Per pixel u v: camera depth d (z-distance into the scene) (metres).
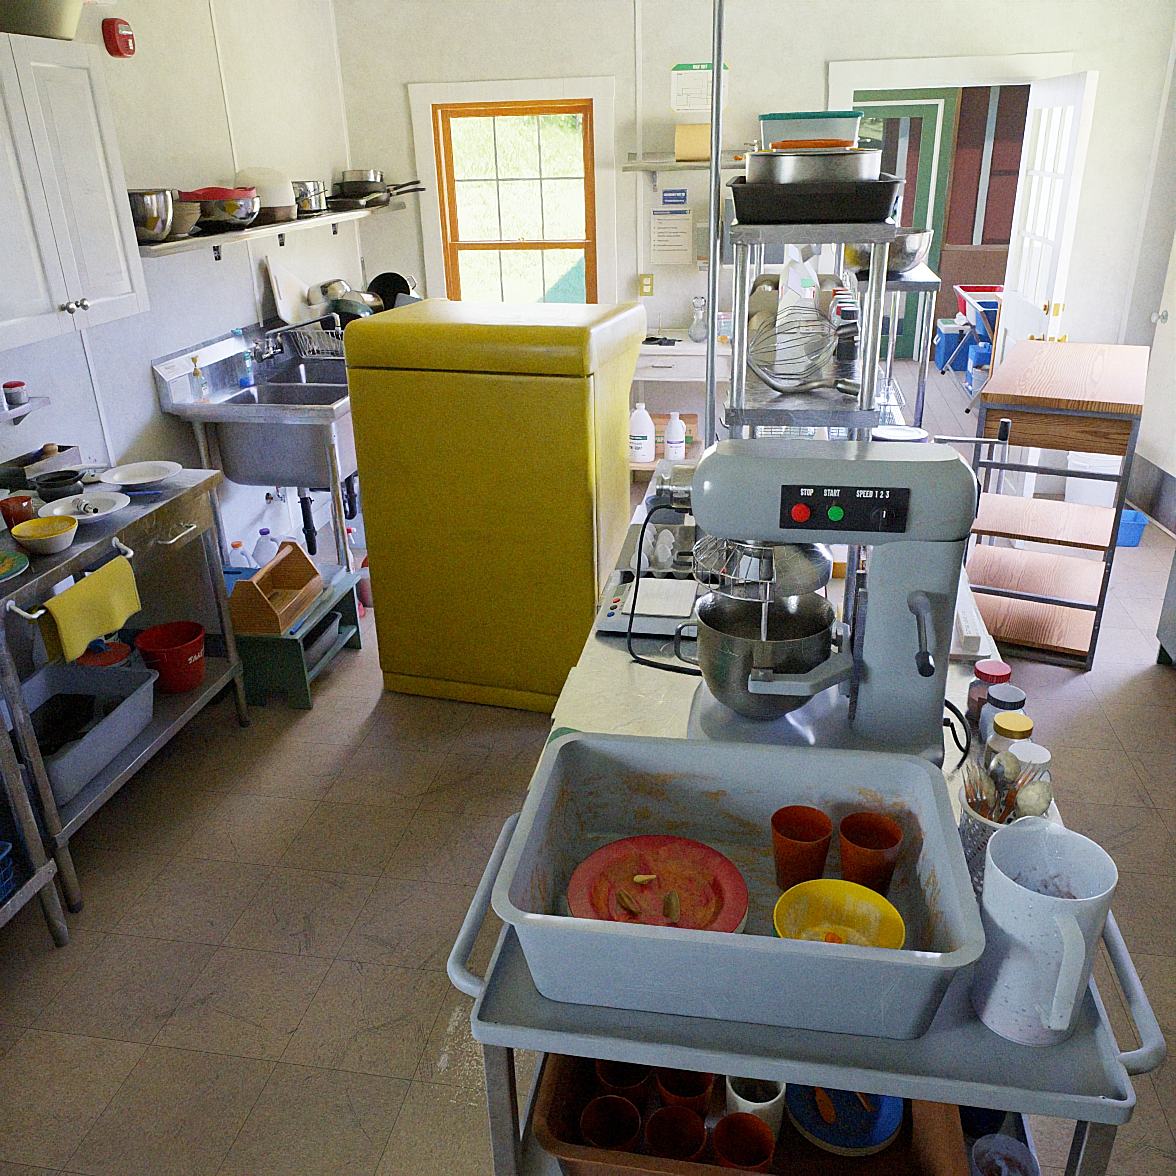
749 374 2.004
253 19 4.405
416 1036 2.253
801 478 1.469
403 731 3.426
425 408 3.189
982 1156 1.387
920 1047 1.116
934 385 7.854
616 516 3.562
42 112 2.759
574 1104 1.408
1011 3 4.625
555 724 1.771
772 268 5.124
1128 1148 1.962
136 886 2.738
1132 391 3.436
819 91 4.902
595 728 1.756
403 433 3.246
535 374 3.066
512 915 1.108
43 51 2.741
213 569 3.232
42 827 2.577
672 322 5.466
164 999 2.371
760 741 1.621
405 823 2.961
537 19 4.989
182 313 3.987
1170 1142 1.972
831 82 4.862
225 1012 2.330
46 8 2.706
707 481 1.502
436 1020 2.293
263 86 4.515
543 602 3.327
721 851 1.424
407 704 3.590
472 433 3.173
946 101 7.870
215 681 3.261
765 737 1.631
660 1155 1.397
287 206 4.217
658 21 4.902
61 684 3.072
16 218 2.675
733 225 1.638
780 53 4.866
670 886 1.326
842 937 1.230
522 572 3.308
